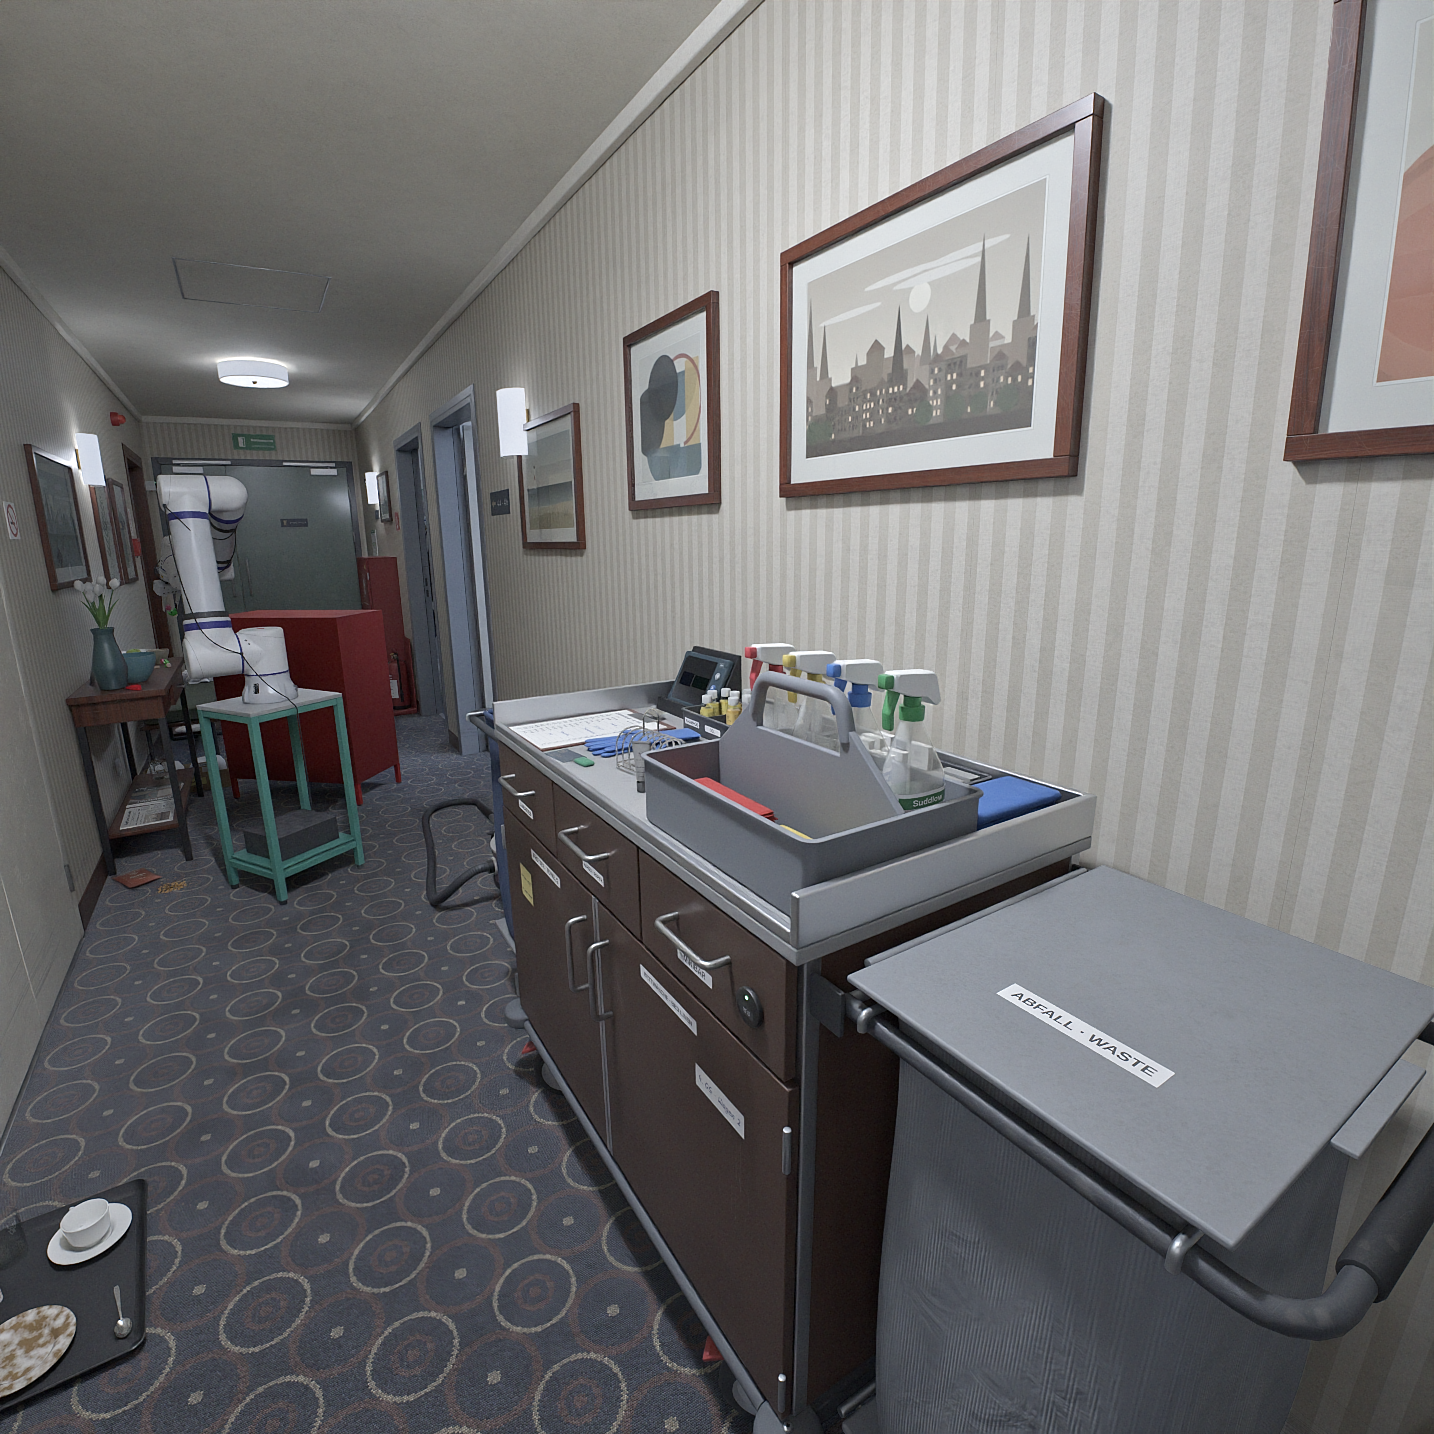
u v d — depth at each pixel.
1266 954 0.774
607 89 1.870
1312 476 0.825
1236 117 0.830
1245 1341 0.633
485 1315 1.313
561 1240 1.464
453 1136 1.731
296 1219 1.503
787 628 1.710
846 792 0.926
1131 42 0.912
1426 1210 0.500
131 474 6.074
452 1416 1.148
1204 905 0.882
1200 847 0.990
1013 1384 0.669
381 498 6.276
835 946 0.795
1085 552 1.075
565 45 1.689
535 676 3.339
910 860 0.835
